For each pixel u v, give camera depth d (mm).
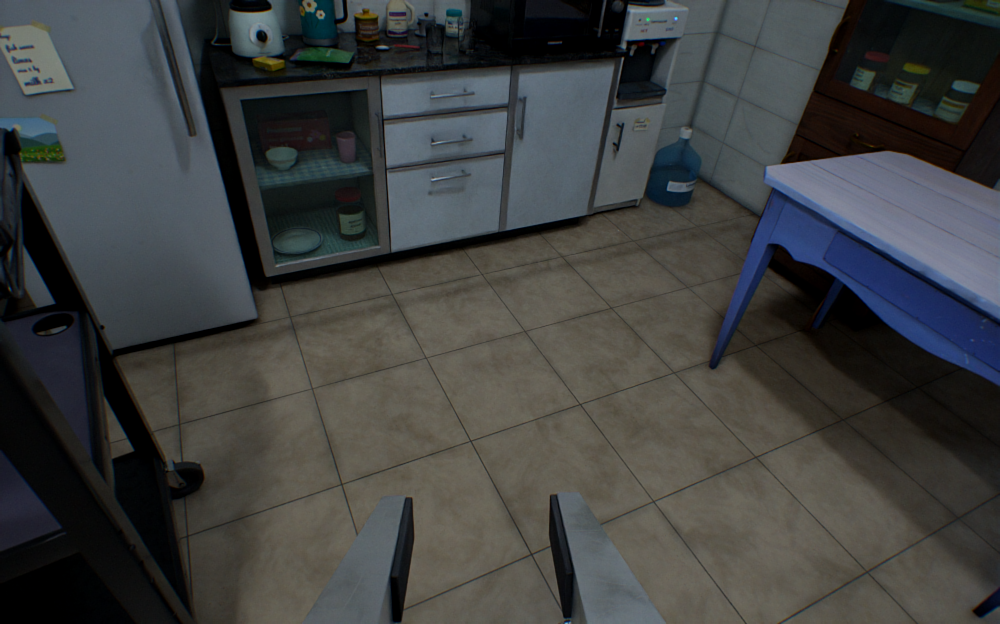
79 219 1637
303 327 2136
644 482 1701
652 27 2395
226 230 1842
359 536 152
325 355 2029
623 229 2845
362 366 1998
